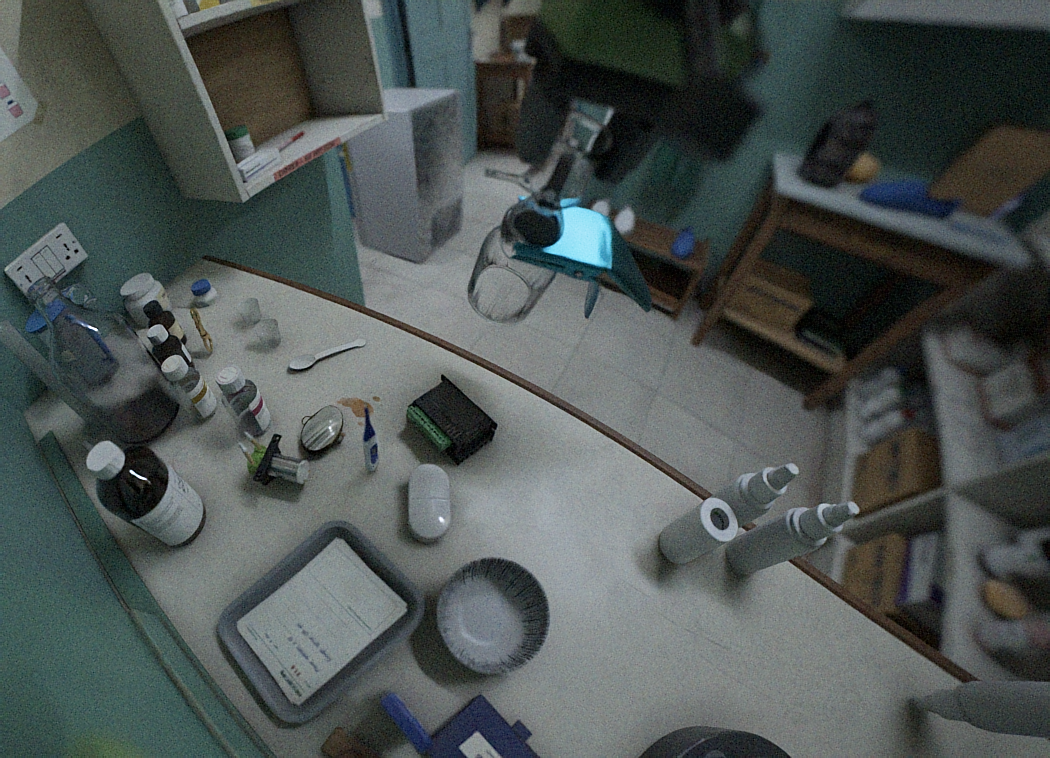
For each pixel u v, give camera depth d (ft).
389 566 1.170
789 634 0.534
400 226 5.849
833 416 2.086
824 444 2.121
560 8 0.274
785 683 0.486
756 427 2.682
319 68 2.157
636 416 3.538
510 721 0.847
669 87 0.274
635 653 0.774
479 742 0.822
